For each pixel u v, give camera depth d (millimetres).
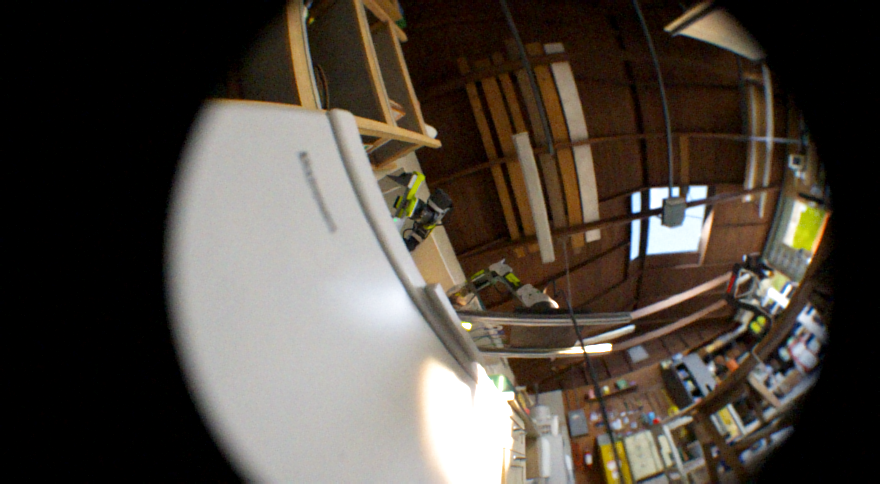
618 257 2932
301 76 157
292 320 98
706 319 3141
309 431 72
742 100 642
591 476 1864
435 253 1025
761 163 1087
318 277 135
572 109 1354
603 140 1364
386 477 108
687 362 2562
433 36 1039
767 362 1296
